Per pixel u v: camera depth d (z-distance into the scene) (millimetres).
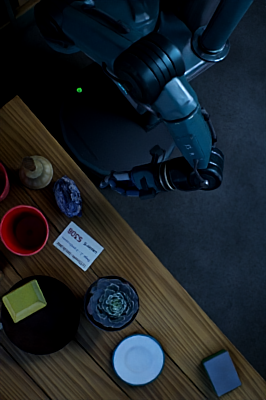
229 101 2007
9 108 978
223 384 938
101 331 948
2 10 1698
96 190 983
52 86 1907
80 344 947
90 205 977
